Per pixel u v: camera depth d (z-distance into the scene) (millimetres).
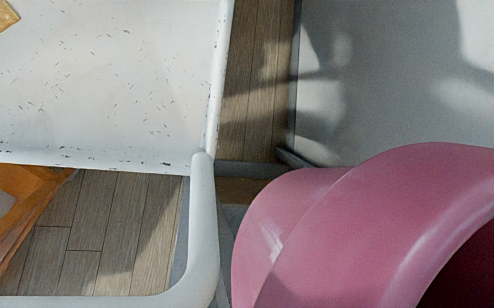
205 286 202
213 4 403
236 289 117
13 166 760
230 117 1110
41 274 882
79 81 345
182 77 370
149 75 362
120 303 182
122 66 359
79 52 353
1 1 346
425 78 553
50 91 336
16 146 312
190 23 390
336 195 81
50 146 321
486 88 442
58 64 345
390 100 632
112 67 356
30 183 758
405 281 52
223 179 885
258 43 1208
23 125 323
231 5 384
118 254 932
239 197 751
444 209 60
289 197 124
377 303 52
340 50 862
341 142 780
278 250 96
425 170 75
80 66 349
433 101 528
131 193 982
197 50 382
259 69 1181
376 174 81
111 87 350
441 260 54
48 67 342
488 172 67
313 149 918
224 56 365
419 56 576
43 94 334
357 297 55
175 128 353
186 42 382
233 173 934
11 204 718
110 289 906
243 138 1100
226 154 1073
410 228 60
